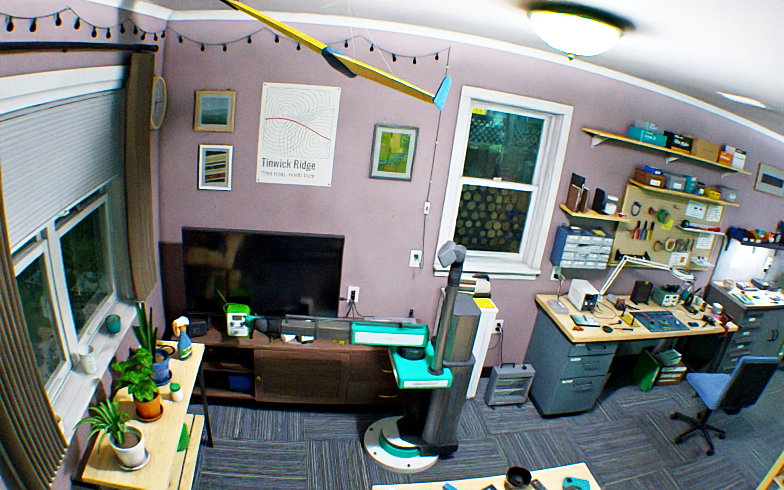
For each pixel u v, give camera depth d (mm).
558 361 3024
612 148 3037
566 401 3076
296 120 2636
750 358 2416
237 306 2701
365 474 2523
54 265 1473
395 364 2413
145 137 2026
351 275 3075
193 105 2488
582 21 1190
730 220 3503
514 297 3359
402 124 2753
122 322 2034
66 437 1280
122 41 1701
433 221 3026
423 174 2895
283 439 2692
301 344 2737
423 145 2824
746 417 3156
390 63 2599
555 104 2835
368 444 2706
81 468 1439
